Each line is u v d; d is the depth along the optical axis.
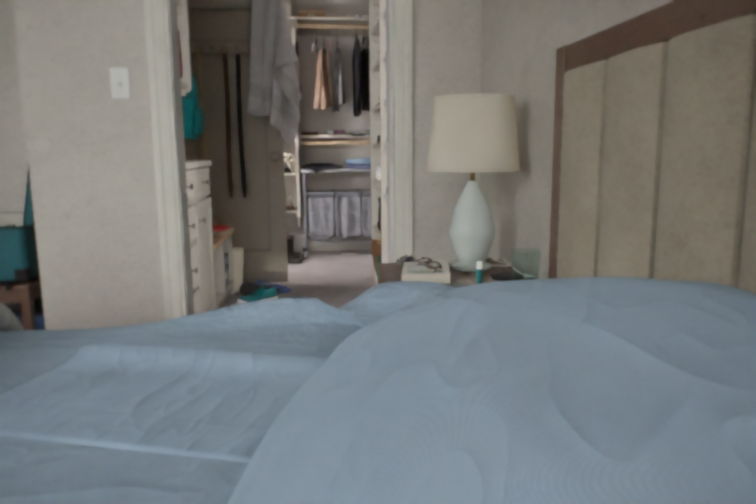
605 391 0.268
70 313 2.422
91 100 2.299
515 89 2.013
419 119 2.431
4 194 3.221
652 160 1.045
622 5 1.295
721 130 0.853
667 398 0.253
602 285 0.440
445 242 2.524
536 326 0.377
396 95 2.396
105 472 0.753
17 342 1.272
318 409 0.339
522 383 0.290
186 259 2.460
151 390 1.005
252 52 4.226
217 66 4.266
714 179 0.870
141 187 2.369
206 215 3.241
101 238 2.386
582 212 1.314
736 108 0.827
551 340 0.350
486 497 0.210
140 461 0.779
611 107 1.170
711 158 0.874
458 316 0.424
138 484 0.725
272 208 4.471
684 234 0.941
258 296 3.964
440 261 2.036
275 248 4.522
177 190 2.375
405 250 2.499
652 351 0.313
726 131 0.844
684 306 0.379
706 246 0.892
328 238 5.647
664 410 0.242
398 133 2.420
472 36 2.398
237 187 4.420
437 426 0.263
